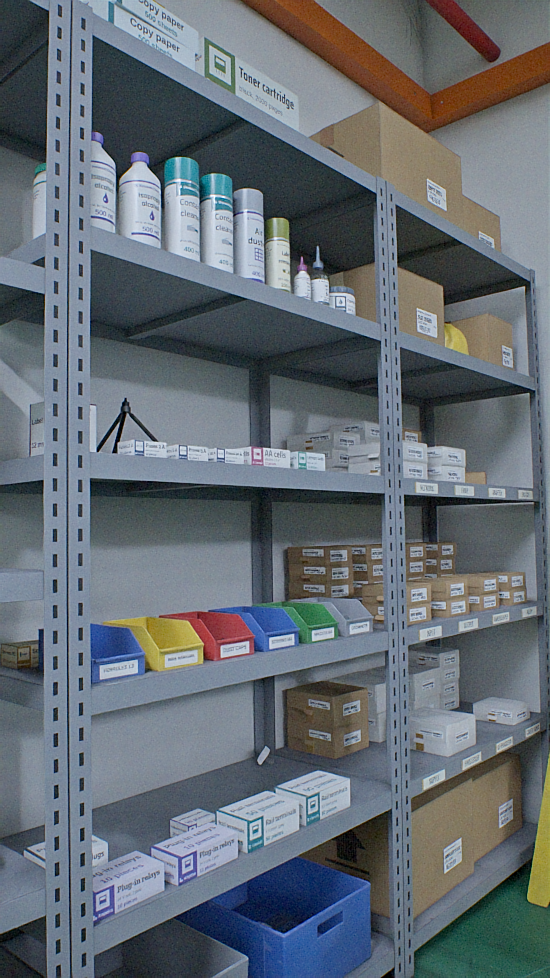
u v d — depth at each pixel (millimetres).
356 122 1989
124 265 1358
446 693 2493
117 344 1769
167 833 1498
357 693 2069
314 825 1529
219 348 1980
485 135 2738
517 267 2411
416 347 1916
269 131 1533
